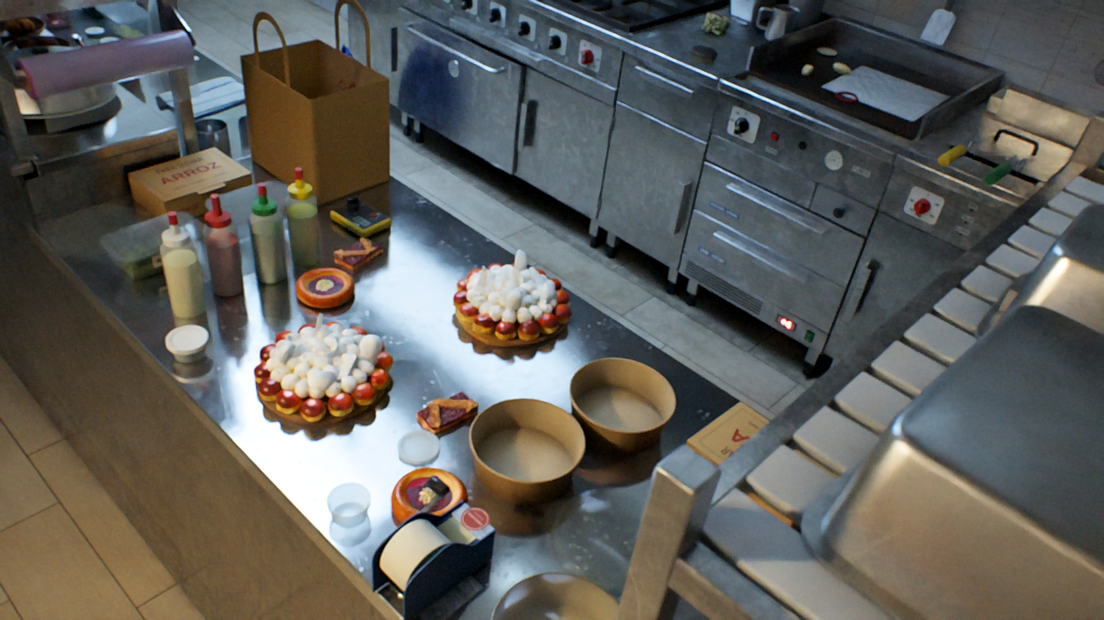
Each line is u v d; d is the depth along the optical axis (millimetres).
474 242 1840
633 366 1482
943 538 487
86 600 2043
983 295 810
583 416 1362
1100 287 671
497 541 1231
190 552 1842
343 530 1219
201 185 1793
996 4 2750
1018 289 767
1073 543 441
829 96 2661
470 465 1340
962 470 475
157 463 1745
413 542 1088
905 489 495
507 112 3423
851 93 2677
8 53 1853
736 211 2857
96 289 1584
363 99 1834
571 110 3208
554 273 3328
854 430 639
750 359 3031
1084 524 452
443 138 4128
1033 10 2684
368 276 1703
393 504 1240
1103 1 2550
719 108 2749
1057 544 444
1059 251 689
